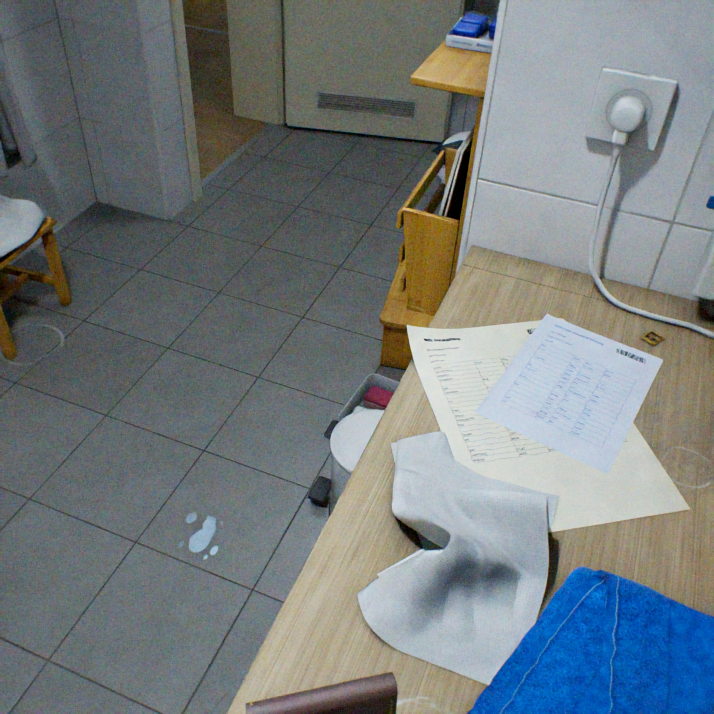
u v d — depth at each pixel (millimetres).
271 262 2556
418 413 794
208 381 2104
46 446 1901
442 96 3138
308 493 1823
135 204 2742
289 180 2993
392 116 3226
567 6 817
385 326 2083
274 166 3076
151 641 1524
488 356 866
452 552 588
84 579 1623
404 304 2107
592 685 559
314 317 2340
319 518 1769
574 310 941
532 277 992
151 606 1582
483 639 604
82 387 2065
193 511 1769
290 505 1794
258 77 3262
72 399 2029
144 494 1800
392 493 712
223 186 2935
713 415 810
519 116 912
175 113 2571
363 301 2412
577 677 564
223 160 3097
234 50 3227
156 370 2129
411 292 1180
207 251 2590
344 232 2719
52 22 2352
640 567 662
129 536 1710
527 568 636
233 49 3226
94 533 1712
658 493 724
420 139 3279
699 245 924
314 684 572
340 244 2658
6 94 2035
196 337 2244
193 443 1929
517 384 831
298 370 2153
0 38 2182
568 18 824
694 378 854
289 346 2231
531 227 998
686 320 935
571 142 907
